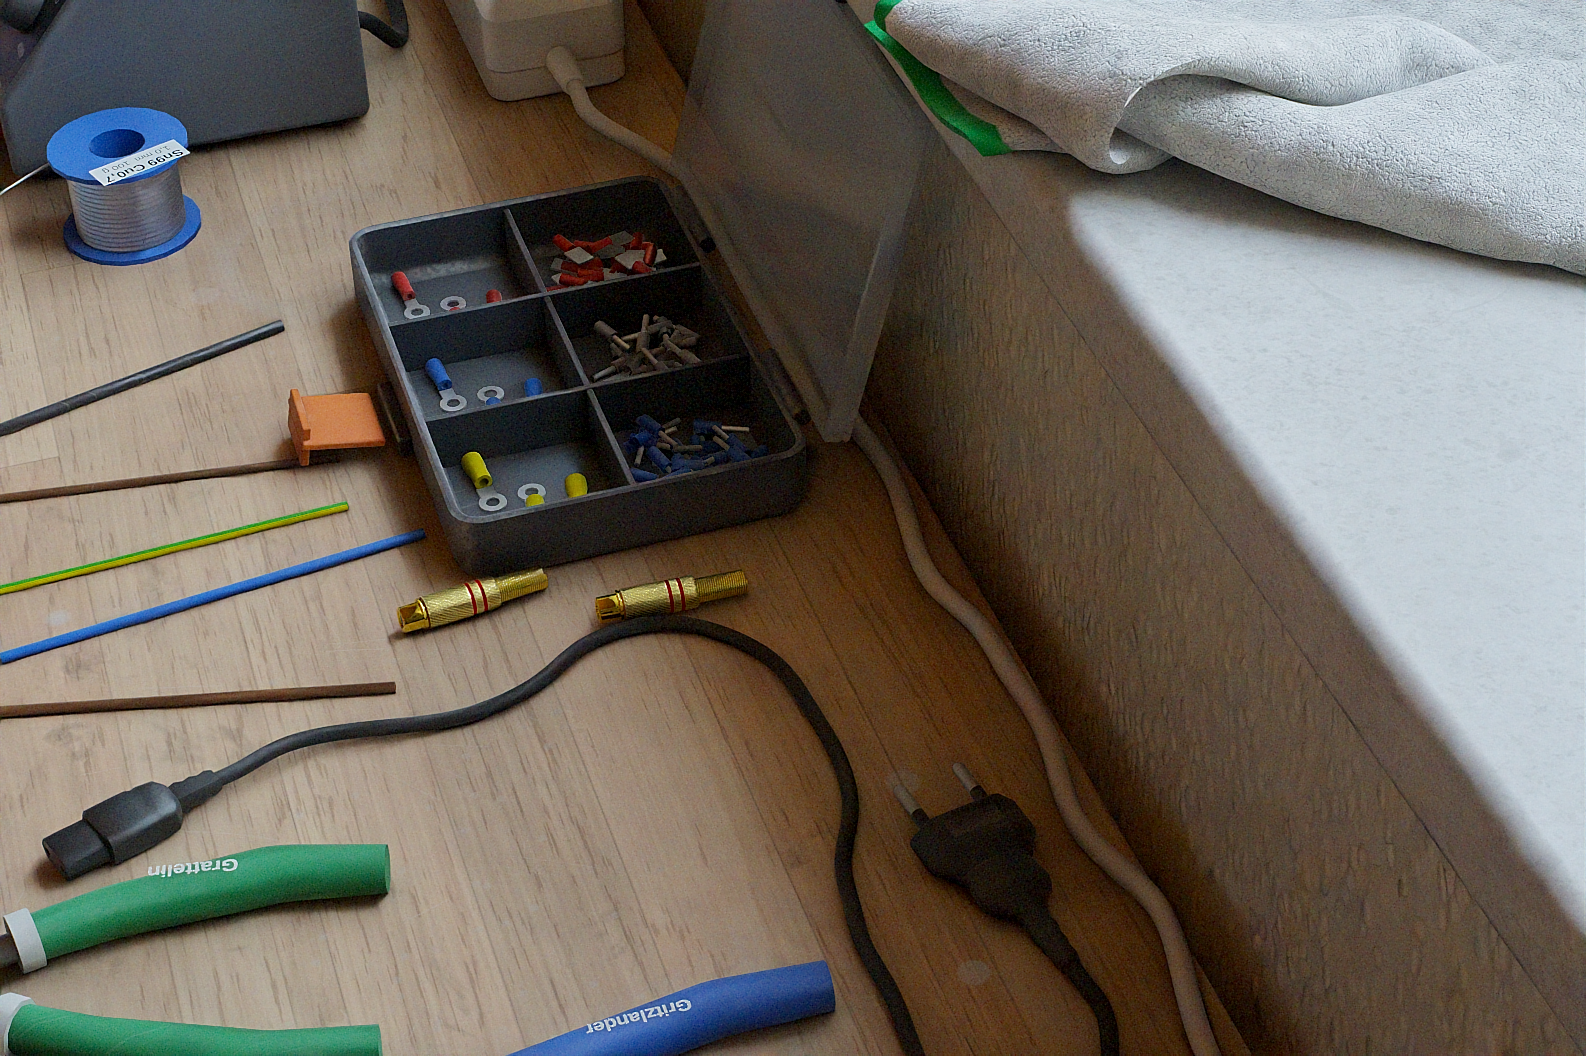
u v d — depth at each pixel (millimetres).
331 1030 765
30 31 1089
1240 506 662
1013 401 900
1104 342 724
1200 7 801
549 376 1004
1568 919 552
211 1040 762
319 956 805
